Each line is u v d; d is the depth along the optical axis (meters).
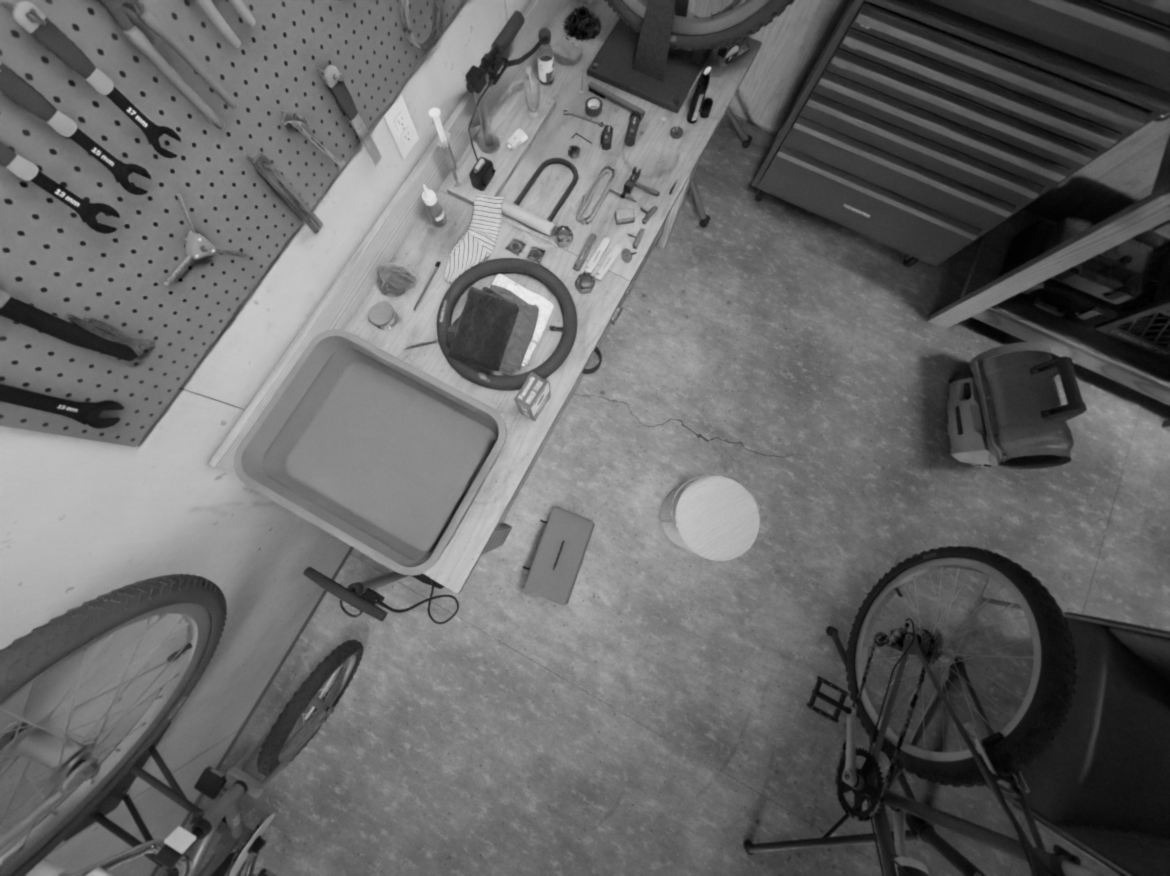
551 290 1.105
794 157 1.800
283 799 1.684
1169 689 1.323
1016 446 1.636
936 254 1.906
